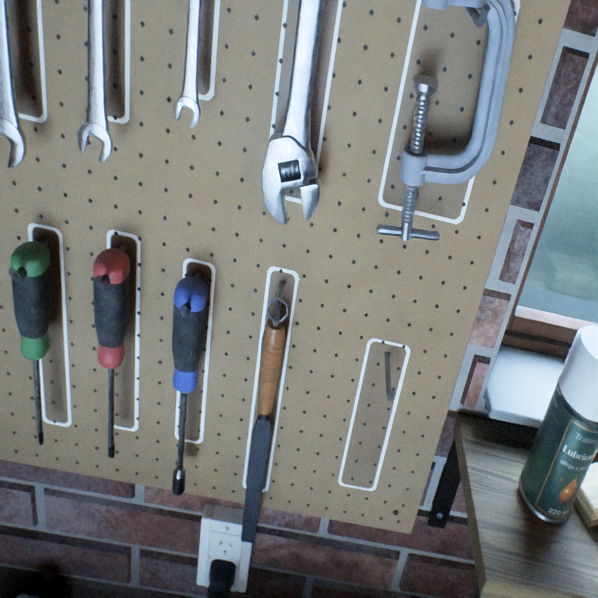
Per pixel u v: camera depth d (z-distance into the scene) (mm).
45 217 543
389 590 812
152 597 807
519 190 553
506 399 658
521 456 641
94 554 768
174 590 802
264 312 586
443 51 480
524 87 493
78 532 752
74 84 491
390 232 508
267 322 553
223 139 512
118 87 492
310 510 705
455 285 574
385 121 505
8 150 516
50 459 670
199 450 664
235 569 744
